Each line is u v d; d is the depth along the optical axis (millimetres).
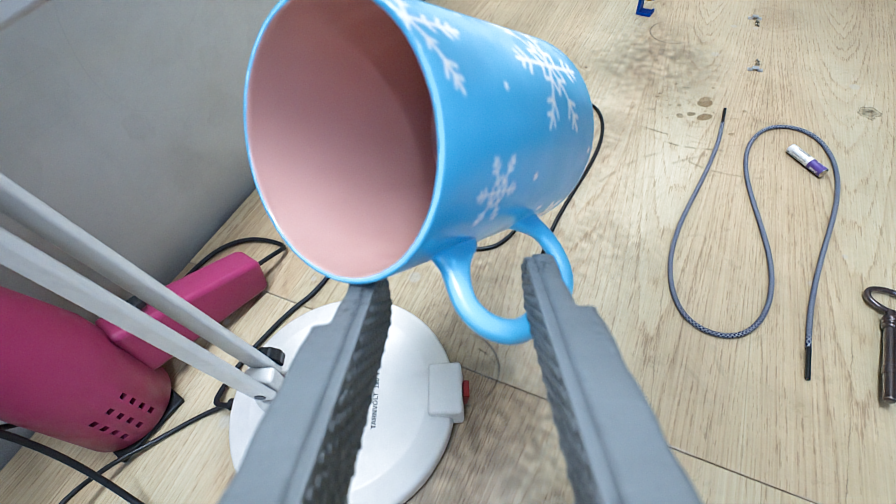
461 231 150
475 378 375
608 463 83
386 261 172
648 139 523
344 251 179
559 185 201
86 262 217
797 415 334
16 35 313
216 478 349
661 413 344
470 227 153
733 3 677
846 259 405
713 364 362
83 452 372
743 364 360
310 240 177
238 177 527
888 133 490
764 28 630
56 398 293
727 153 497
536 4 736
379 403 343
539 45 192
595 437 89
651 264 423
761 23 638
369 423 335
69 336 299
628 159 507
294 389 110
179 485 349
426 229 130
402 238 201
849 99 528
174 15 408
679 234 440
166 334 240
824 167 457
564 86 187
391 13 120
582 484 90
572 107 190
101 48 363
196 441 368
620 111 557
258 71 163
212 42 450
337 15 158
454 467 337
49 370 285
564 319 125
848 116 512
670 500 75
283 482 85
